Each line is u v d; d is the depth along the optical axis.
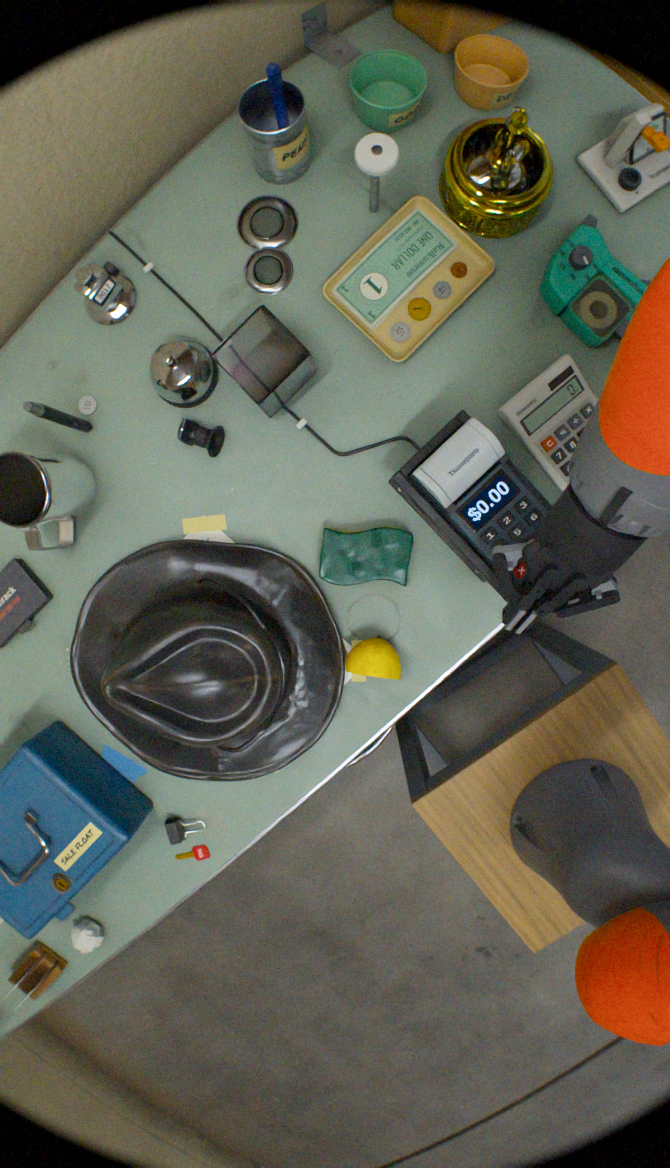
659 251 0.591
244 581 0.662
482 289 0.608
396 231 0.597
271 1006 1.623
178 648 0.561
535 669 1.436
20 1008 0.781
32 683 0.698
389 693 0.679
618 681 0.866
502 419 0.619
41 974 0.741
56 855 0.635
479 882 0.925
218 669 0.556
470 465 0.518
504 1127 1.678
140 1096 1.717
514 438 0.630
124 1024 1.665
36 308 0.635
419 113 0.580
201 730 0.562
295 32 0.541
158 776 0.708
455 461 0.517
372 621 0.667
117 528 0.665
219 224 0.610
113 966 1.629
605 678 0.866
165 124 0.550
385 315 0.613
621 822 0.740
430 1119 1.678
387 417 0.633
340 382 0.630
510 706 1.453
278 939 1.584
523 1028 1.601
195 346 0.596
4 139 0.417
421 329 0.614
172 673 0.551
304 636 0.670
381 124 0.567
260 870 1.552
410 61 0.527
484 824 0.909
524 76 0.518
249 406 0.638
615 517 0.368
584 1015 1.587
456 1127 1.682
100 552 0.670
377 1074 1.650
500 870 0.920
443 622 0.664
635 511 0.351
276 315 0.622
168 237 0.614
